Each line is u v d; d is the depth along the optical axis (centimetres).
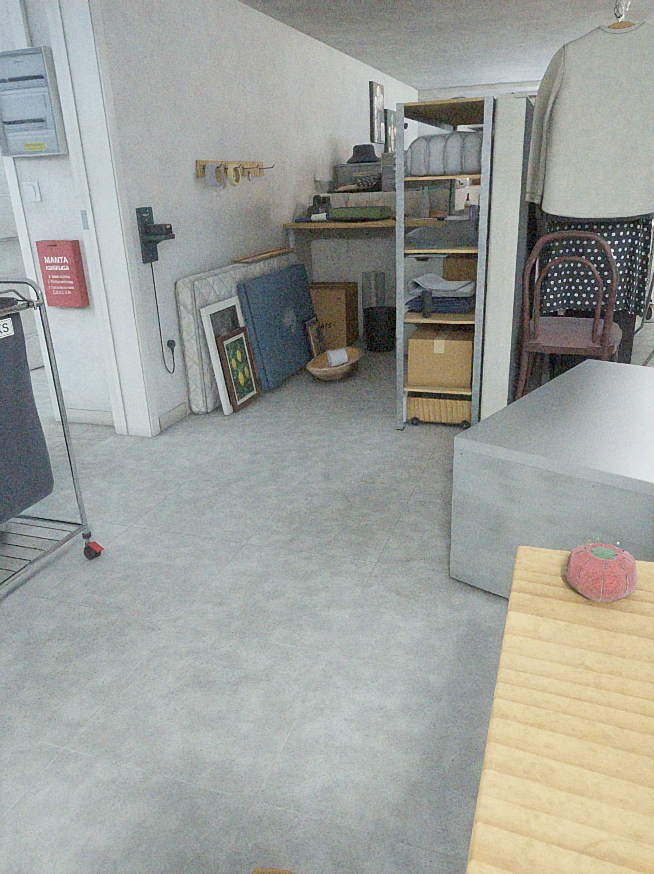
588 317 326.0
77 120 275.6
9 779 137.9
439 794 130.7
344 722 148.9
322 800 130.4
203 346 339.6
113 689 161.5
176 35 314.2
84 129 276.8
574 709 49.8
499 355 290.0
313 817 127.0
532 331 289.9
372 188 476.2
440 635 175.8
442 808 127.8
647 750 46.1
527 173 270.4
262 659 169.6
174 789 134.1
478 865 38.9
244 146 387.4
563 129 255.8
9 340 183.1
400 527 230.8
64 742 146.6
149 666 168.8
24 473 192.7
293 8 386.6
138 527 238.0
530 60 600.8
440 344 303.7
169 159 317.5
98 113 272.3
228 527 235.5
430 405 320.1
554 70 254.8
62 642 179.1
